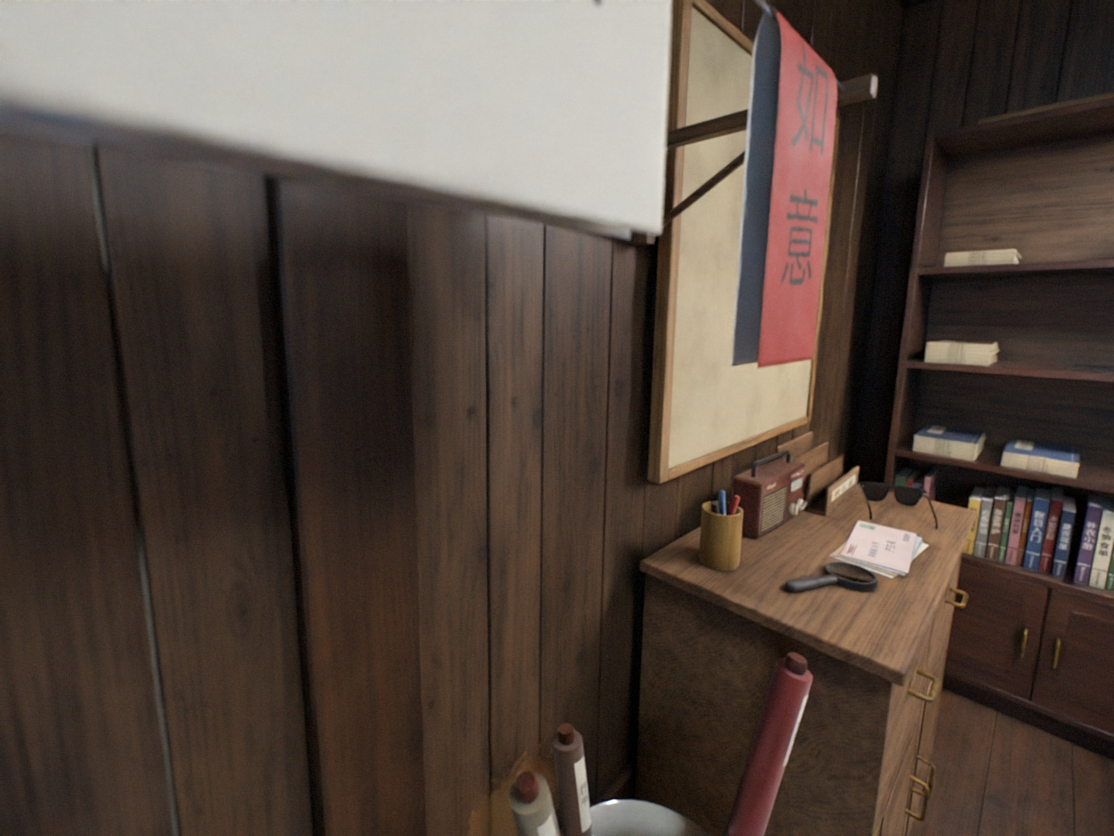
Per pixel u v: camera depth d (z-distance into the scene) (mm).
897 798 908
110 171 409
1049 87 1649
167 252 441
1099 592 1453
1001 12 1712
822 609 832
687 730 974
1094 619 1456
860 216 1828
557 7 272
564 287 792
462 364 674
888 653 725
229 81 173
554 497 836
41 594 410
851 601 856
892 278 2009
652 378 949
